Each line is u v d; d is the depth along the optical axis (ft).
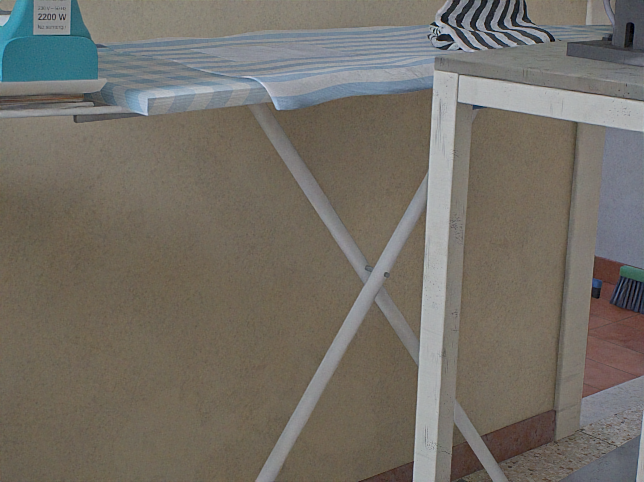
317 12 6.440
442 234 4.844
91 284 5.908
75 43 4.111
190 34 5.961
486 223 7.679
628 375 9.824
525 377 8.283
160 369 6.286
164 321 6.236
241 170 6.343
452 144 4.735
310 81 4.694
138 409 6.251
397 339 7.385
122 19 5.702
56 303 5.805
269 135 5.504
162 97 4.307
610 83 4.235
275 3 6.251
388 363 7.380
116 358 6.096
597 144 8.159
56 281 5.779
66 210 5.731
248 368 6.670
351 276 7.021
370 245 7.065
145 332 6.175
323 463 7.207
